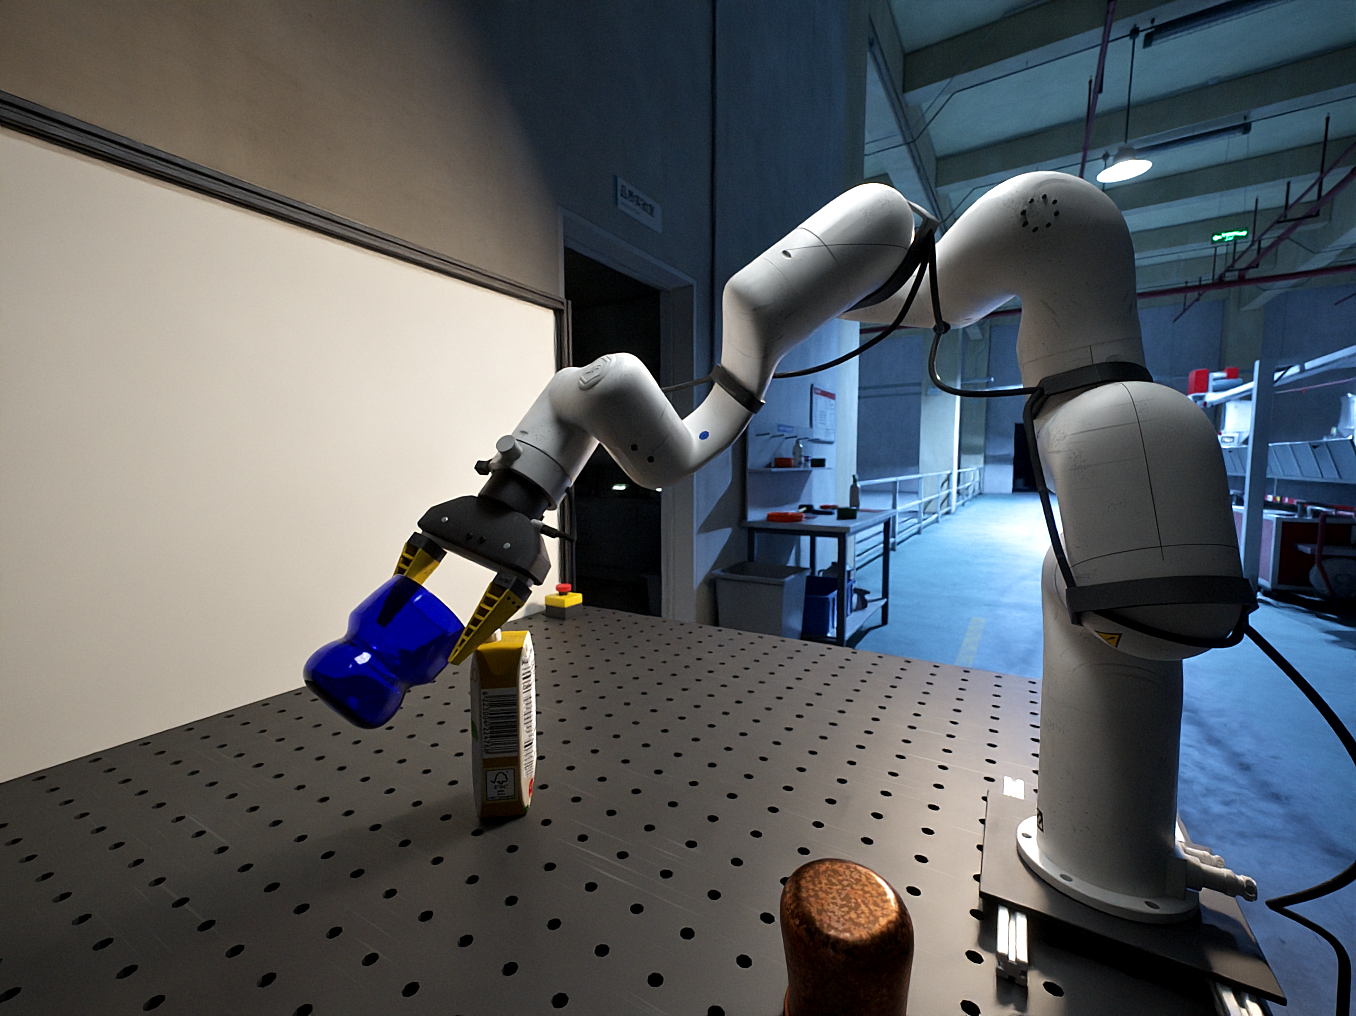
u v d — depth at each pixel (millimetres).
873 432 23799
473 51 1786
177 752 799
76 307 770
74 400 771
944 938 482
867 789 696
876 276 498
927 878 549
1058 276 459
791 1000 406
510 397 1412
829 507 4349
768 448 3769
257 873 562
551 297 1479
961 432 22096
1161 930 460
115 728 818
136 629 832
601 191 2321
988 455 21673
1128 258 455
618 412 492
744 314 497
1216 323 18214
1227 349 17600
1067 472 425
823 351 4826
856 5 5191
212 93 1239
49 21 1044
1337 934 1520
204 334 886
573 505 536
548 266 2086
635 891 532
